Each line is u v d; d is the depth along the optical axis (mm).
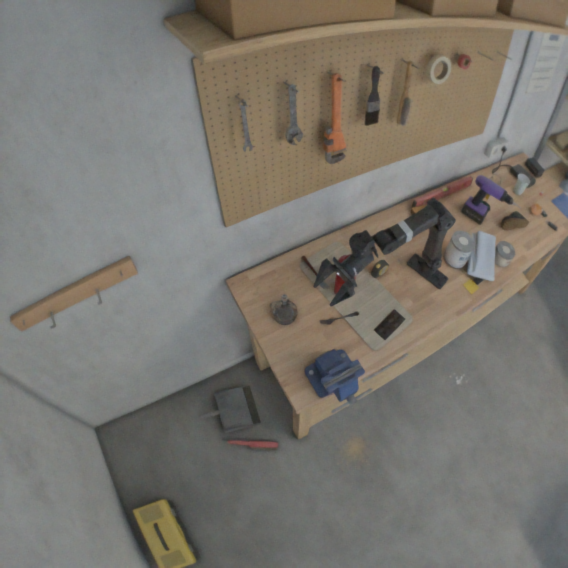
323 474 1976
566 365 2179
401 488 1895
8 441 1129
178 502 1902
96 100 784
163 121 934
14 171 790
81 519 1342
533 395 2100
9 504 912
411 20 660
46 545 967
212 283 1604
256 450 2068
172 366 1991
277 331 1475
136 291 1403
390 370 2104
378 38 988
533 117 1804
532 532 1602
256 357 2202
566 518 1592
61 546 1055
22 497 1015
